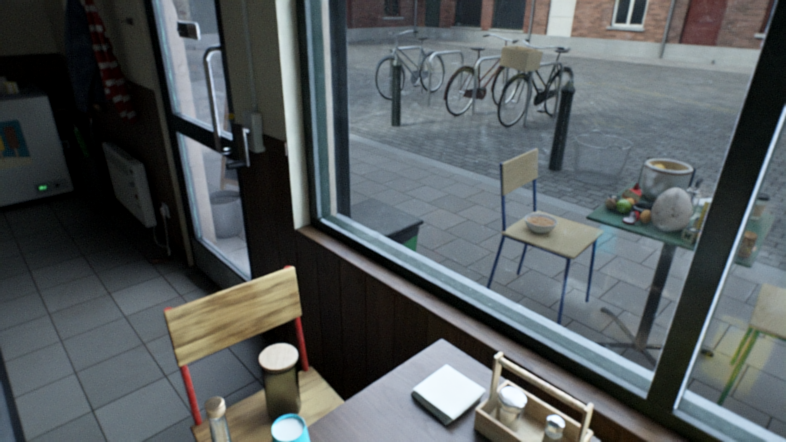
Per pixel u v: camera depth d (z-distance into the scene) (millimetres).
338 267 1665
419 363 1184
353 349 1755
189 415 1960
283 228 1894
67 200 3990
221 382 2131
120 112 2874
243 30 1682
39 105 3698
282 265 2001
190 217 2836
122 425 1910
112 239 3363
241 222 3430
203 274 2952
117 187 3482
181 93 2450
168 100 2542
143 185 3063
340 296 1714
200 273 2962
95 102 3408
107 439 1848
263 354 1311
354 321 1690
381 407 1055
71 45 2991
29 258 3107
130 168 3036
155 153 2881
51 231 3465
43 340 2372
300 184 1774
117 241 3337
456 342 1311
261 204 1981
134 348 2328
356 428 1002
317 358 2008
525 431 992
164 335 2420
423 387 1077
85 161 3537
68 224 3574
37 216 3695
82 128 4330
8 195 3749
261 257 2140
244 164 1797
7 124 3601
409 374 1149
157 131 2730
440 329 1346
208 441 1296
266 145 1775
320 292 1818
